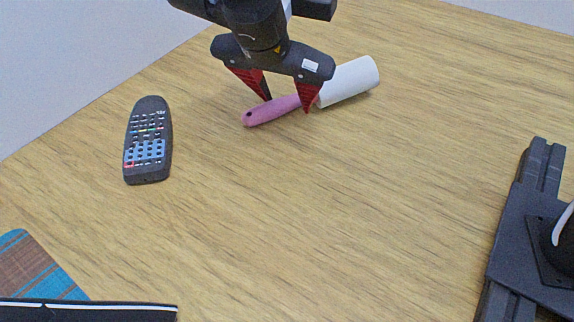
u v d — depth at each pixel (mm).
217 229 442
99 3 538
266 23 352
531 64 678
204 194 476
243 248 426
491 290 359
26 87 499
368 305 385
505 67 671
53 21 494
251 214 457
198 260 416
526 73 659
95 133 547
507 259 371
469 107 596
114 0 556
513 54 699
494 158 523
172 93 610
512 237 388
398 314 379
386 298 390
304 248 427
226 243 430
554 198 422
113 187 482
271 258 418
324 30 749
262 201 470
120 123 562
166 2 640
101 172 498
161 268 409
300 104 563
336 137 548
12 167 502
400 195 479
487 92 622
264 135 548
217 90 617
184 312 378
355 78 557
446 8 817
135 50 625
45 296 385
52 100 537
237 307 382
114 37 581
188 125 561
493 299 350
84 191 477
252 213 458
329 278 404
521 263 369
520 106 599
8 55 465
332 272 408
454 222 453
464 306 385
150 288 394
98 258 416
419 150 532
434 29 757
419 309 383
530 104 603
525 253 376
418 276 406
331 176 498
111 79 607
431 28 759
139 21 608
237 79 638
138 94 608
